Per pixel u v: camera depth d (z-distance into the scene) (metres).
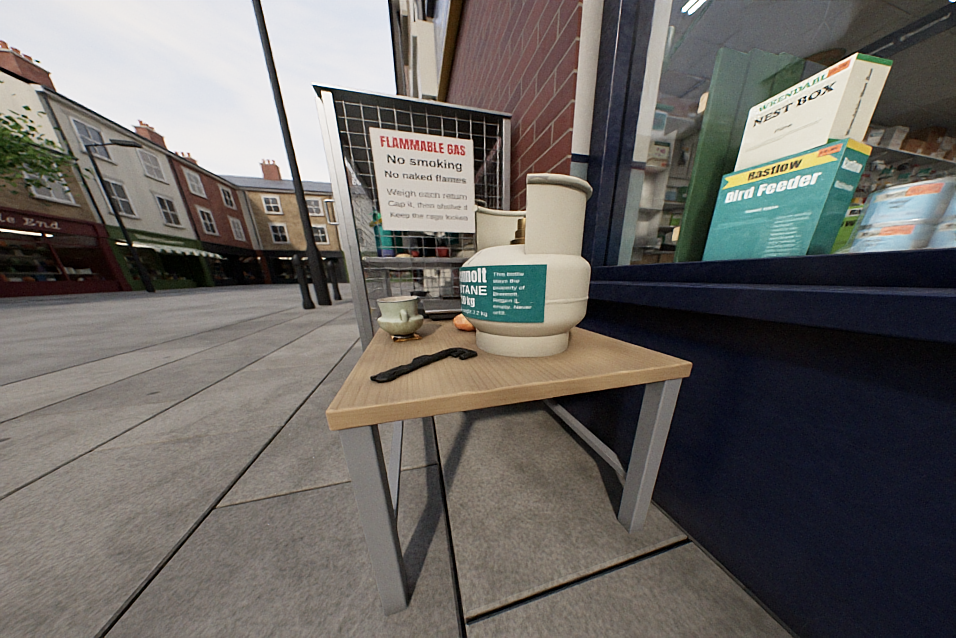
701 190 0.639
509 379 0.286
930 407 0.213
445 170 0.886
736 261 0.380
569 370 0.311
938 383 0.209
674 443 0.441
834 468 0.268
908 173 3.725
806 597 0.300
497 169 1.025
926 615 0.225
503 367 0.324
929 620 0.224
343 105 0.767
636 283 0.445
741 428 0.344
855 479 0.255
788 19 2.075
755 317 0.291
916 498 0.224
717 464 0.378
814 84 0.441
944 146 3.656
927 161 3.742
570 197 0.301
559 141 0.666
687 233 0.668
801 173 0.466
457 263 1.095
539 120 0.748
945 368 0.206
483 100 1.195
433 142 0.852
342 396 0.250
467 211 0.946
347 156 1.098
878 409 0.238
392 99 0.782
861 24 2.124
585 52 0.580
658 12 0.594
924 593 0.225
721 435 0.369
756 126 0.522
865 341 0.241
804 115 0.456
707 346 0.374
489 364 0.335
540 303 0.313
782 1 1.936
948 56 2.455
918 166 3.794
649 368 0.316
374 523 0.280
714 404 0.373
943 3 1.966
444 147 0.865
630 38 0.542
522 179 0.893
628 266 0.570
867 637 0.259
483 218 0.423
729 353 0.349
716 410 0.372
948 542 0.212
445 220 0.935
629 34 0.539
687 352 0.403
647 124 0.668
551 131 0.695
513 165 0.952
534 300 0.312
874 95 0.424
